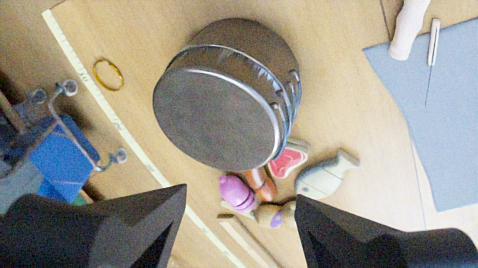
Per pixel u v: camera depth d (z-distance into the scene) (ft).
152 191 0.318
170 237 0.320
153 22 1.224
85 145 4.464
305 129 1.447
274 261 2.236
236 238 2.058
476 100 1.250
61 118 4.164
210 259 7.243
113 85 1.454
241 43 1.030
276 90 1.027
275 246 2.128
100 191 6.237
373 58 1.199
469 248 0.219
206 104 0.979
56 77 4.397
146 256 0.280
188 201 1.947
